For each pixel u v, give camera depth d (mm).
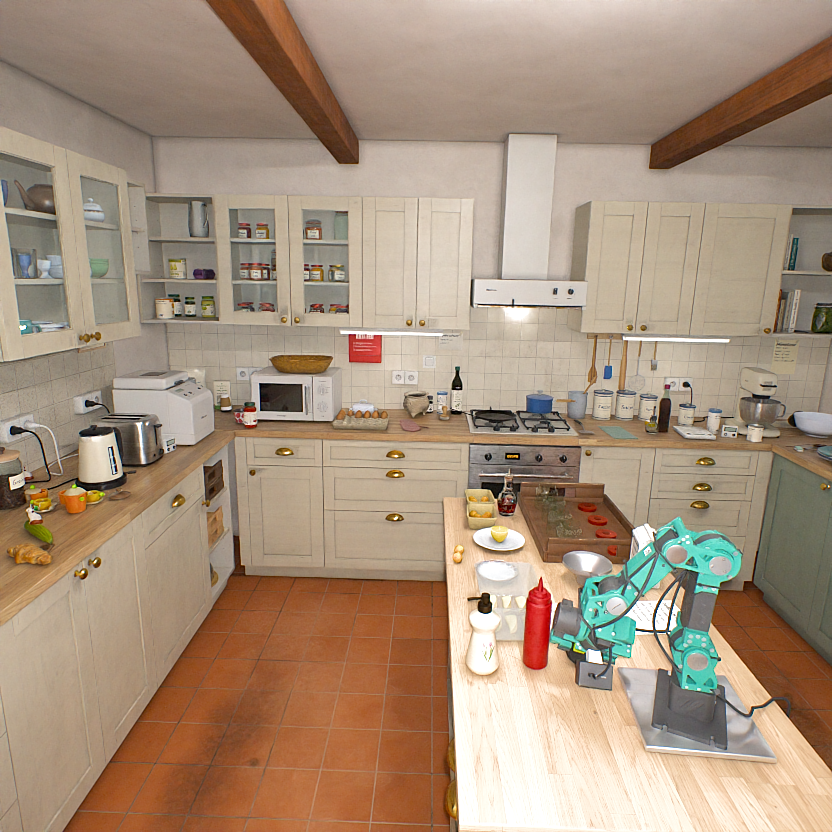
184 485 2569
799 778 1009
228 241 3192
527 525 2018
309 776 2070
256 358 3687
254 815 1916
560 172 3394
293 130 3188
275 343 3662
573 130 3066
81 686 1821
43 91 2457
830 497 2666
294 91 2089
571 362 3641
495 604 1497
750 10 1684
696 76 2230
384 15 1765
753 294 3191
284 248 3193
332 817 1915
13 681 1514
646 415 3534
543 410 3462
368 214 3141
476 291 3109
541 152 3167
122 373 3146
